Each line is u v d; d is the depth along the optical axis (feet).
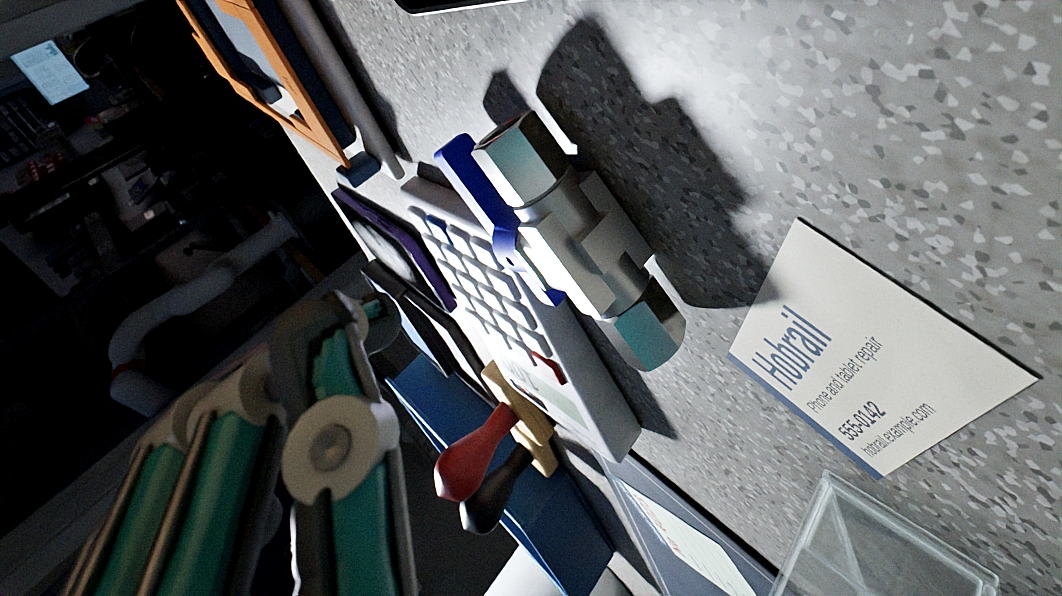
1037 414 0.385
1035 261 0.327
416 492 6.668
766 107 0.401
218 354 9.119
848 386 0.508
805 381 0.551
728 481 0.833
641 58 0.461
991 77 0.290
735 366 0.631
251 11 0.871
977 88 0.298
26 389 7.775
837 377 0.512
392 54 0.811
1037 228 0.316
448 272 1.013
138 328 6.536
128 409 8.579
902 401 0.470
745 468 0.765
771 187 0.440
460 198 0.899
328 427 0.244
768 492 0.757
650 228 0.593
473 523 1.386
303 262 7.748
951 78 0.304
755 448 0.711
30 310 10.115
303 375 0.255
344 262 7.023
